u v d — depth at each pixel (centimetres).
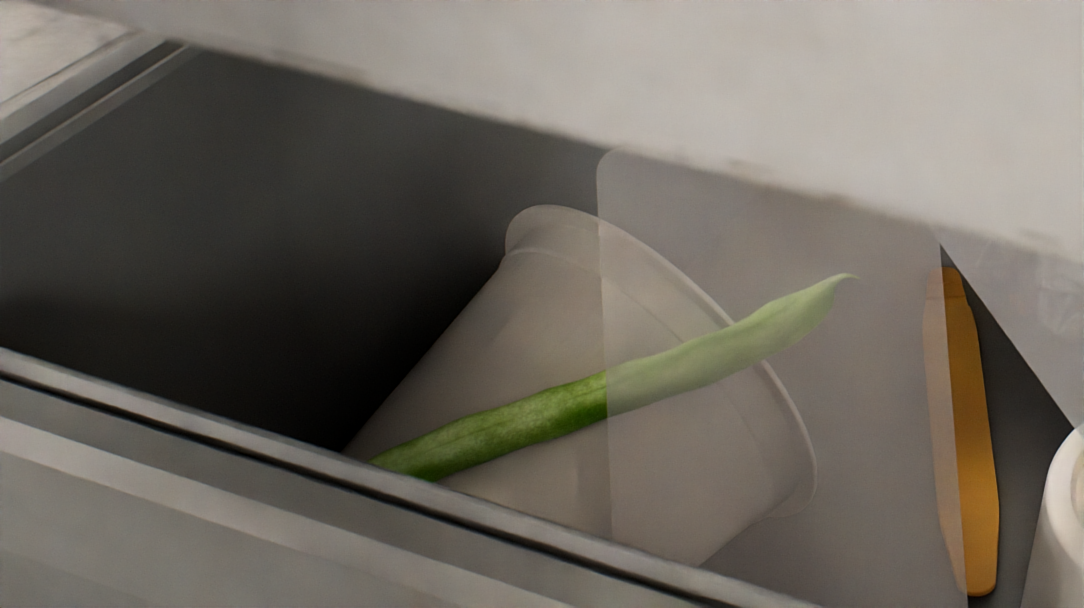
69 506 27.3
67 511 27.4
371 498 26.1
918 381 51.8
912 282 55.5
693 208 55.4
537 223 44.0
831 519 47.4
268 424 40.2
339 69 11.0
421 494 26.2
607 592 24.6
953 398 50.6
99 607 31.0
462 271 45.4
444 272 44.8
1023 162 9.4
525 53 10.3
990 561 45.7
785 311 40.4
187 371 37.6
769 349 40.6
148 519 26.7
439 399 40.3
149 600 27.8
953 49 9.2
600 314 41.1
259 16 11.0
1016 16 9.0
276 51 11.1
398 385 42.0
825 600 45.2
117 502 26.8
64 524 27.6
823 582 45.6
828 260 56.3
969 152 9.5
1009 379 51.9
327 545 25.5
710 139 10.1
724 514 42.3
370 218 41.9
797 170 10.0
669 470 40.8
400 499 26.3
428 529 25.5
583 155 49.3
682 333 41.2
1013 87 9.2
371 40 10.7
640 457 40.4
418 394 40.7
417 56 10.7
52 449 27.0
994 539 46.3
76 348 34.9
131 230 35.5
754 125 9.9
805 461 43.2
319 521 25.6
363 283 42.1
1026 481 48.5
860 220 58.0
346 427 42.6
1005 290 55.1
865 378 51.9
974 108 9.3
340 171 40.6
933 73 9.3
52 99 34.5
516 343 40.8
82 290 34.7
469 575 24.9
